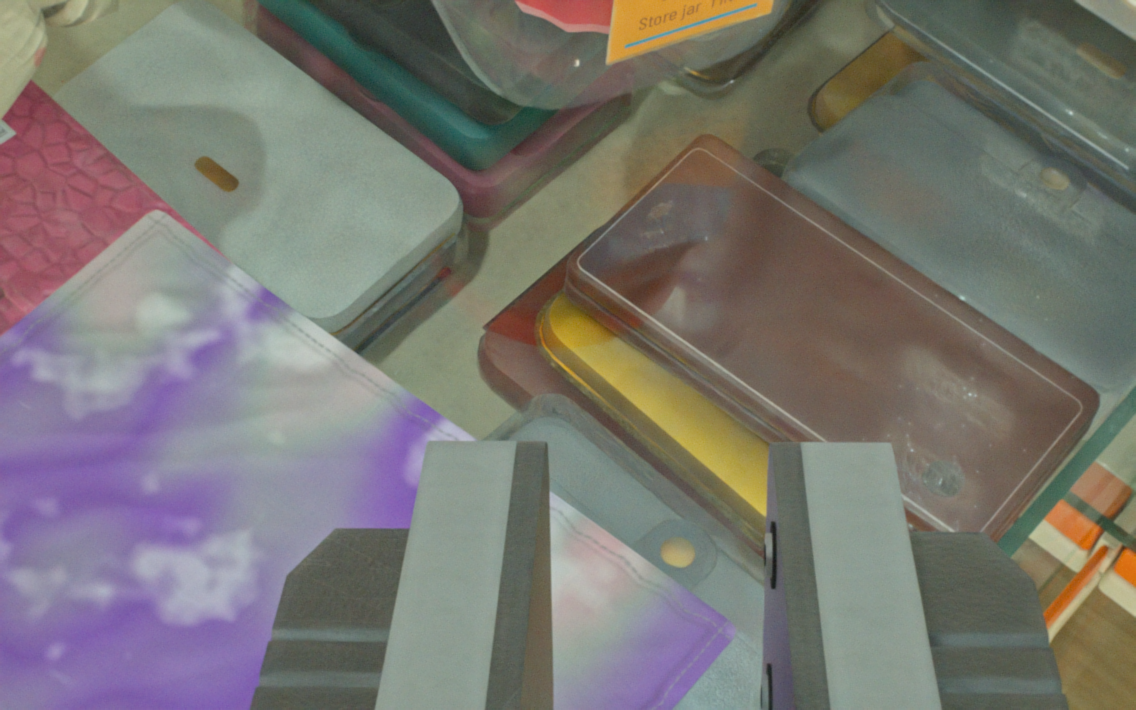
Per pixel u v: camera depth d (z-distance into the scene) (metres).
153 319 0.727
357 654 0.117
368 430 0.710
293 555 0.686
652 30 0.761
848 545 0.118
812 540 0.118
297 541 0.688
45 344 0.719
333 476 0.701
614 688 0.669
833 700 0.105
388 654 0.109
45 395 0.710
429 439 0.710
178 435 0.705
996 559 0.124
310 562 0.125
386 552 0.126
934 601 0.120
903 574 0.115
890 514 0.120
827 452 0.127
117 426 0.705
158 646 0.667
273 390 0.716
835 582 0.115
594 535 0.696
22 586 0.674
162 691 0.660
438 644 0.110
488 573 0.116
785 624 0.113
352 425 0.711
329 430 0.709
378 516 0.694
